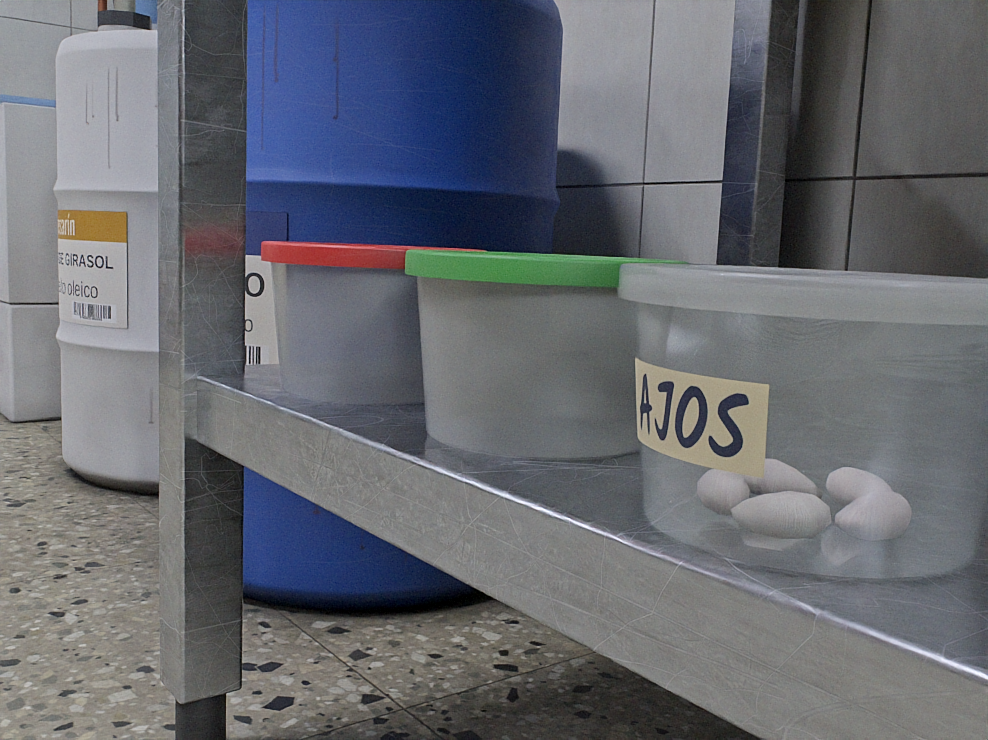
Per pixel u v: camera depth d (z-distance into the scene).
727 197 0.859
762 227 0.845
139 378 1.184
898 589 0.249
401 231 0.812
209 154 0.547
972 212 0.751
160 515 0.594
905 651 0.215
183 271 0.548
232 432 0.521
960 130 0.756
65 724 0.653
